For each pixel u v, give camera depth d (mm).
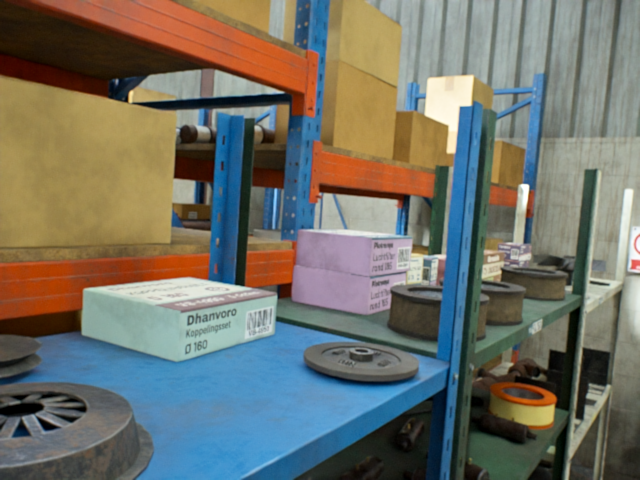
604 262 2190
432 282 1581
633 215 3549
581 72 3734
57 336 813
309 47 1585
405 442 1314
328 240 1182
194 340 753
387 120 2093
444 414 837
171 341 734
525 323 1168
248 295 869
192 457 471
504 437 1452
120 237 1180
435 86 2848
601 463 2584
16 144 985
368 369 706
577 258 1676
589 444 3723
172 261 1254
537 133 3694
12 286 967
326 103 1792
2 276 951
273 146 1791
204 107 1869
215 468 455
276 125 1901
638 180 3530
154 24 1151
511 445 1414
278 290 1679
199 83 5837
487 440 1434
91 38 1532
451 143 2734
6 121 967
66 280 1048
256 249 1493
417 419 1419
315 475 1186
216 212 1070
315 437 530
